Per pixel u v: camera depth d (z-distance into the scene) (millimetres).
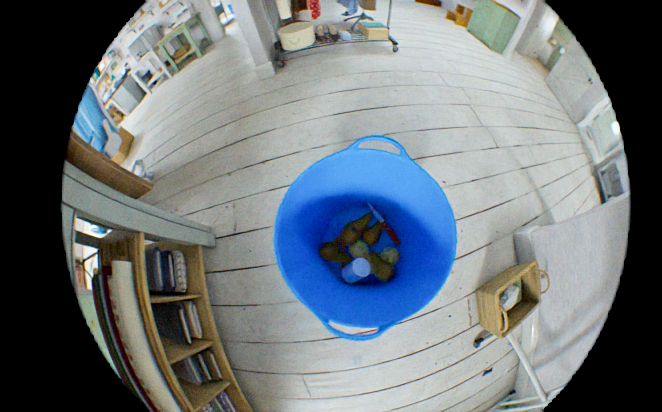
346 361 637
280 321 698
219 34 1632
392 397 555
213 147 976
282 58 1235
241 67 1254
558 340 270
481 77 1165
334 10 1693
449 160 897
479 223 795
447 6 1985
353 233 667
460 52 1303
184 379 328
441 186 856
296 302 725
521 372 431
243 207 853
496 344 589
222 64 1335
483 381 512
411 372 600
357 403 551
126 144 1054
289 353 649
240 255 785
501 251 746
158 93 1427
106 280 213
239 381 574
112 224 226
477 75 1170
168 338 405
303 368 625
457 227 795
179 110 1163
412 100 1026
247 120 1020
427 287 414
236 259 780
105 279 210
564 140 1000
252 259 780
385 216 806
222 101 1110
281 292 737
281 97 1063
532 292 537
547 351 313
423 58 1201
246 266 771
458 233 787
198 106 1133
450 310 685
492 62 1312
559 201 805
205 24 1305
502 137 953
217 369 470
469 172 876
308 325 693
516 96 1126
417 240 603
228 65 1305
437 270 425
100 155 154
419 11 1795
